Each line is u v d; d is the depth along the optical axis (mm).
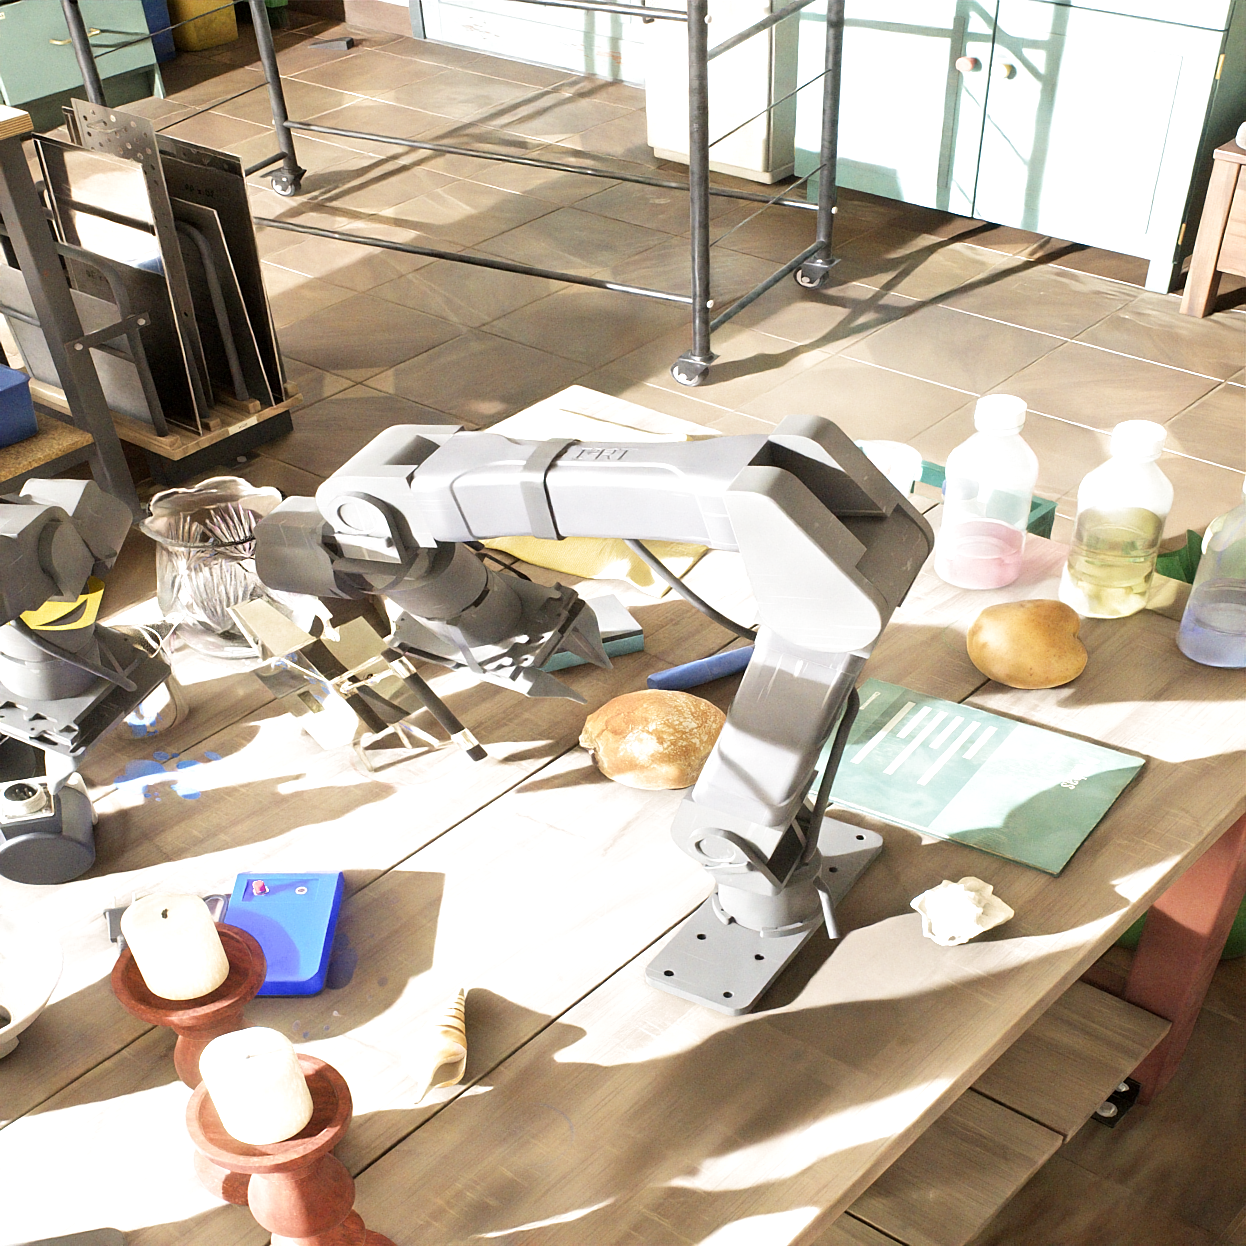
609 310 3457
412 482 965
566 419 1746
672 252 3666
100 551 1017
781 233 3727
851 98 3542
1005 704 1371
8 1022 1139
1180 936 1660
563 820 1279
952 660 1418
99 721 1104
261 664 1441
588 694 1396
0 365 2693
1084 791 1278
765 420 3091
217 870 1247
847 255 3629
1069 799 1272
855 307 3436
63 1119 1075
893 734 1336
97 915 1215
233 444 3012
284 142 3845
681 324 3399
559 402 1781
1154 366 3207
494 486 953
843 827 1249
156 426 2848
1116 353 3257
